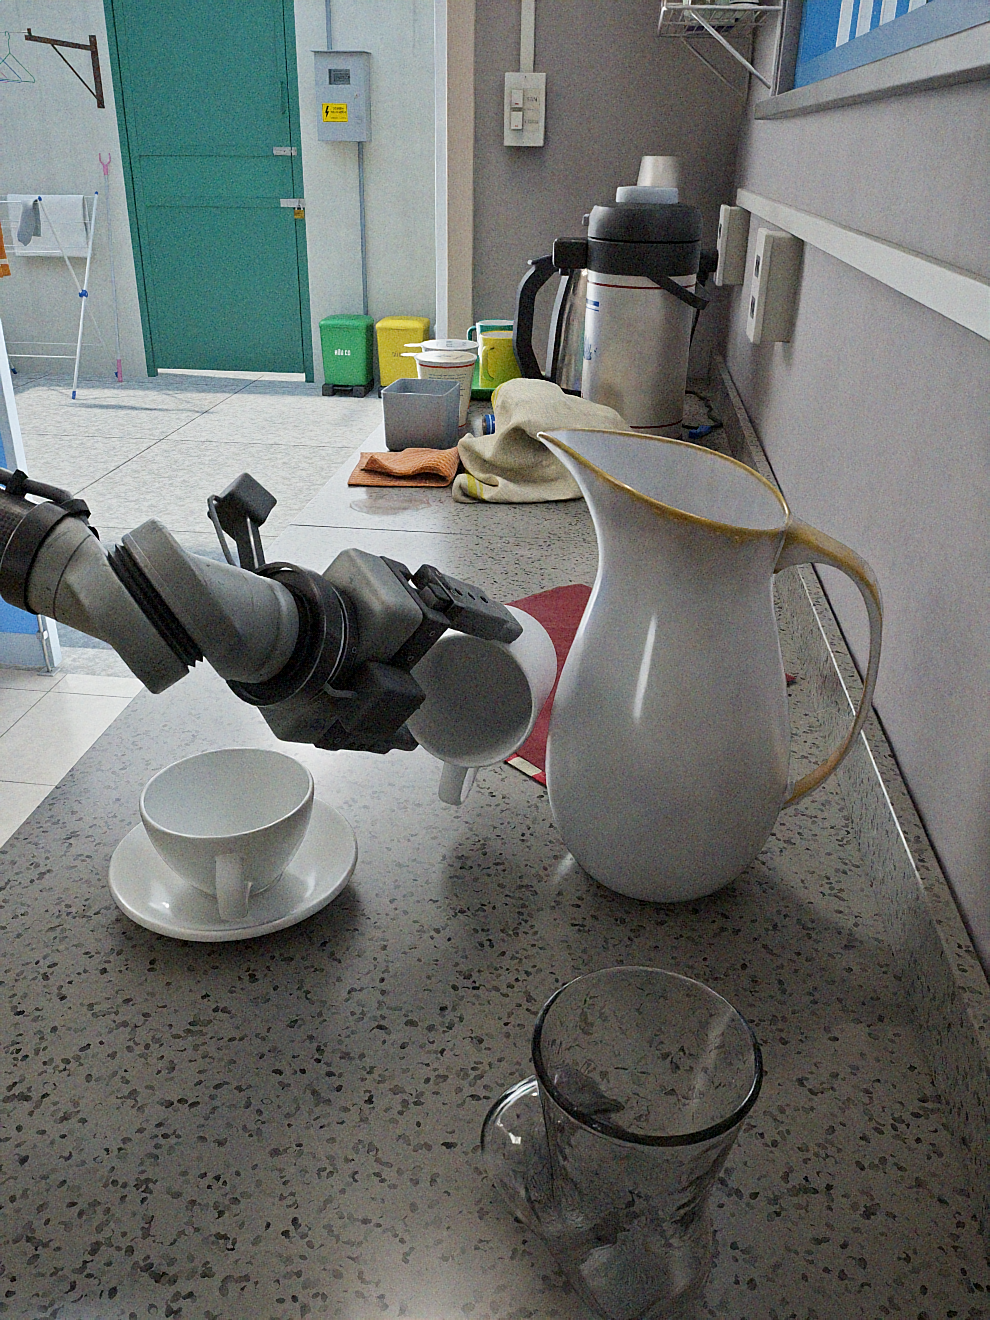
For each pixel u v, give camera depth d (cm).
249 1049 51.4
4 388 238.8
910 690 64.5
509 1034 52.6
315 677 47.9
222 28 522.4
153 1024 52.8
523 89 186.6
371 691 50.2
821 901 62.2
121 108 544.5
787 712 58.0
